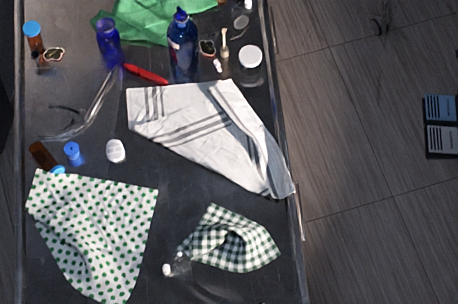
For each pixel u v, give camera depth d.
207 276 2.273
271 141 2.428
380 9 3.684
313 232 3.281
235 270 2.277
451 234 3.277
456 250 3.252
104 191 2.367
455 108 3.449
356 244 3.262
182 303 2.244
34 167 2.400
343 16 3.670
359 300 3.175
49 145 2.427
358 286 3.196
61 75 2.517
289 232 2.320
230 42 2.560
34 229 2.327
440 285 3.197
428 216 3.306
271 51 2.531
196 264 2.286
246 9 2.607
